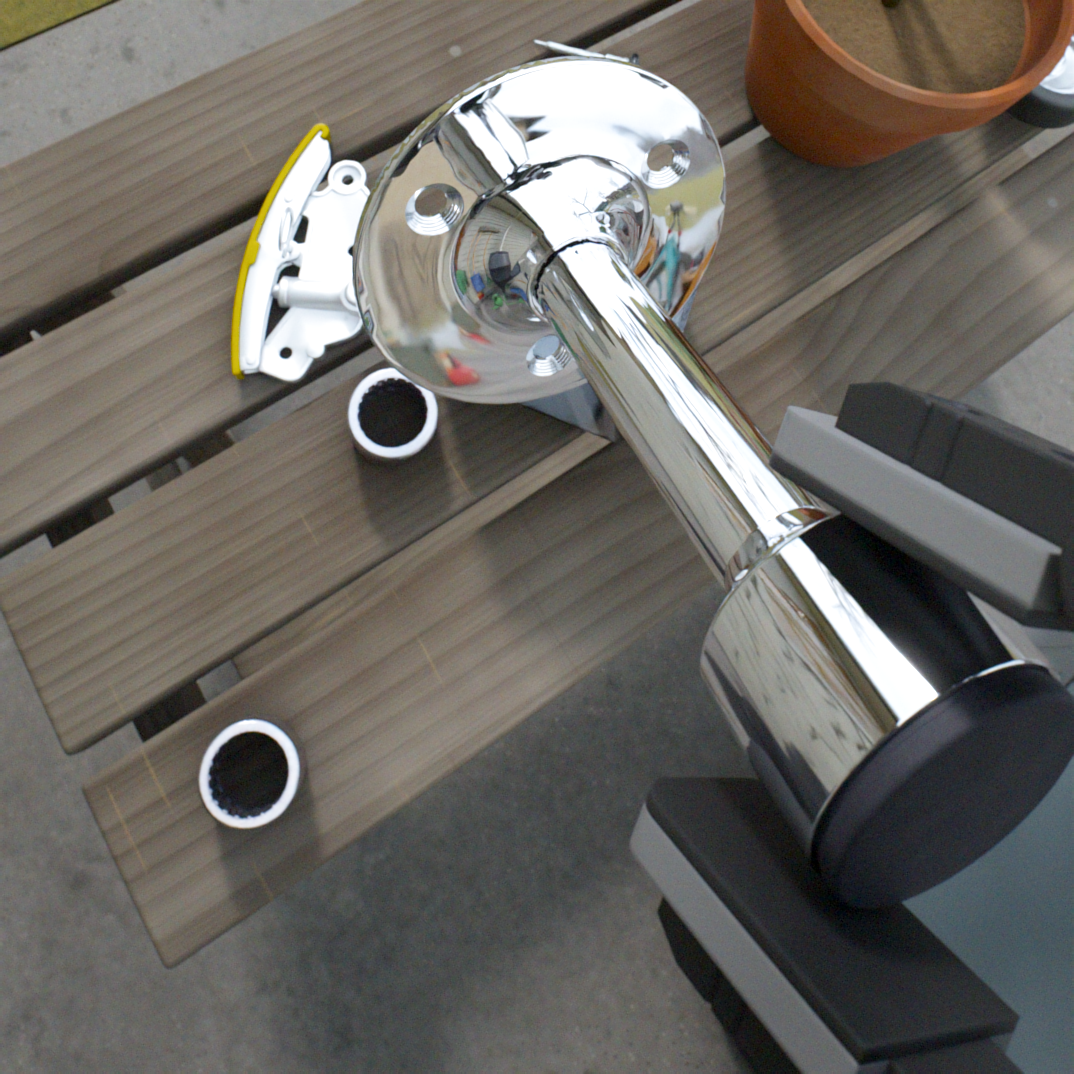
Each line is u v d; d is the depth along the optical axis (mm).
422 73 507
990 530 95
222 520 412
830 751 102
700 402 147
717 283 483
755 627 114
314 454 427
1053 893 624
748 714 112
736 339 839
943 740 98
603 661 411
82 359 429
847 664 106
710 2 548
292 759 360
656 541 432
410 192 176
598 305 167
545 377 206
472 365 197
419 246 181
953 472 105
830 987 94
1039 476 98
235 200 467
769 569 117
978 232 514
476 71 511
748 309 480
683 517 139
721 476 136
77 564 397
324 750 384
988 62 448
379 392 441
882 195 515
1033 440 107
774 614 113
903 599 110
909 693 102
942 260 505
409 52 511
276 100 490
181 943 352
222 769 376
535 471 775
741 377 466
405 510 423
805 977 95
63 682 380
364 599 722
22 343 463
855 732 102
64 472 410
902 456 111
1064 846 636
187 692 416
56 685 379
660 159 506
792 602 113
